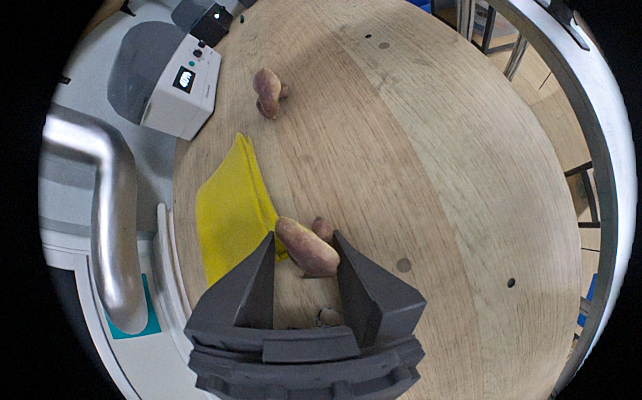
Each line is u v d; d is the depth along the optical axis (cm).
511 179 8.7
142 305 12.4
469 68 10.5
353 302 8.1
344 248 10.1
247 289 6.0
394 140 12.7
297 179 15.8
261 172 17.9
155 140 30.9
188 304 24.4
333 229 13.7
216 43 39.9
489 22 45.6
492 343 6.9
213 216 19.0
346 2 17.7
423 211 11.3
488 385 5.2
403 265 11.3
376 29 14.8
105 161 11.5
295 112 17.1
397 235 11.7
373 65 14.3
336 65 16.0
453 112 11.0
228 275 6.6
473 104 10.3
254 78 14.7
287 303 14.6
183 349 20.2
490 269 8.6
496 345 6.7
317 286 13.6
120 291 8.9
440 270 10.2
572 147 43.6
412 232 11.4
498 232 8.8
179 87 18.2
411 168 12.0
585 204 35.3
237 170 18.0
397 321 5.6
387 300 6.0
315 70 17.1
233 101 23.5
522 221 8.0
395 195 12.2
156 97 15.7
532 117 7.9
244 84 23.1
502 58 69.3
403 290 6.5
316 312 13.3
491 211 9.2
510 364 5.1
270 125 18.4
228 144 21.7
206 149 24.9
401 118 12.7
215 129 24.5
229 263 16.9
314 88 16.6
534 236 7.3
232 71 26.7
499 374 5.2
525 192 8.1
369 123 13.7
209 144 24.6
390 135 12.9
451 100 11.1
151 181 27.9
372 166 13.1
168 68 16.0
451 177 10.7
